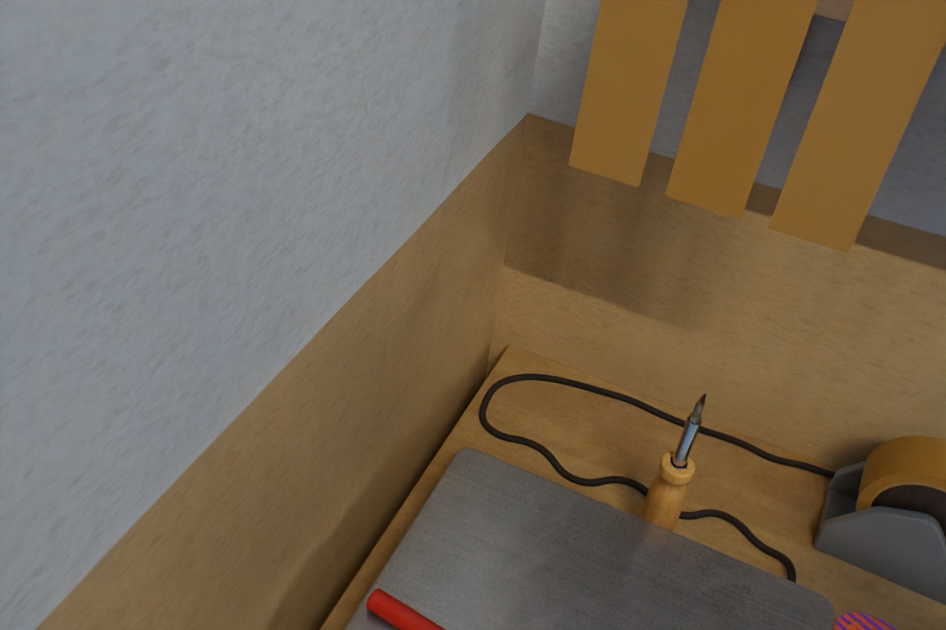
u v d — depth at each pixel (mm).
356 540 799
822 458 910
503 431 895
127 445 423
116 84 336
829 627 701
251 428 534
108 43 326
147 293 397
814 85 718
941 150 707
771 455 903
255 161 439
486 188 794
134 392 413
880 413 856
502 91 744
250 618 635
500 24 686
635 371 945
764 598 713
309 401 598
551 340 968
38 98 305
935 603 801
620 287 895
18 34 289
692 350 902
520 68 766
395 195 611
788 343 854
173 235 399
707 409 934
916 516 767
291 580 684
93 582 437
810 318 831
